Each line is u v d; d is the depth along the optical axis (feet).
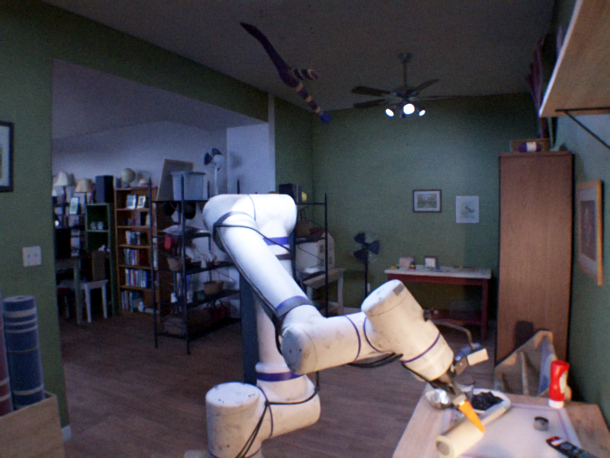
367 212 18.644
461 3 8.533
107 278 19.016
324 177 19.440
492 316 16.583
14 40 7.320
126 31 9.698
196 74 12.250
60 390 8.399
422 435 3.973
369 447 8.436
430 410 4.479
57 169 22.029
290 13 9.140
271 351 4.160
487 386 11.147
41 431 6.675
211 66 12.666
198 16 9.129
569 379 6.644
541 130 10.047
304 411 4.136
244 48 11.246
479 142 16.435
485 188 16.446
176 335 14.617
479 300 16.778
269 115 16.115
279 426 3.997
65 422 8.467
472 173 16.629
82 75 9.418
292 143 17.870
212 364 13.197
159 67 10.889
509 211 7.222
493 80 14.149
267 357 4.174
